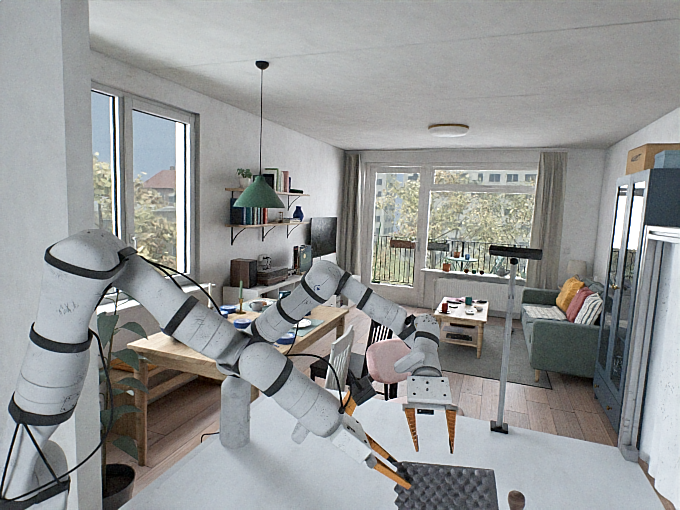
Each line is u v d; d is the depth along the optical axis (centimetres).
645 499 116.0
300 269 473.2
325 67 270.5
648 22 190.1
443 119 412.3
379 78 289.0
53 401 65.2
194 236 362.1
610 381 313.4
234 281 392.1
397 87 308.9
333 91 326.9
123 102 283.6
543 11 183.7
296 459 127.7
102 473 193.5
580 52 228.3
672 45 214.2
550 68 255.4
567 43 217.0
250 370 67.8
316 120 442.5
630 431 137.1
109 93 273.8
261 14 197.9
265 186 270.2
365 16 195.5
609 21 190.6
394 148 628.5
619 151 490.9
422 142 560.8
